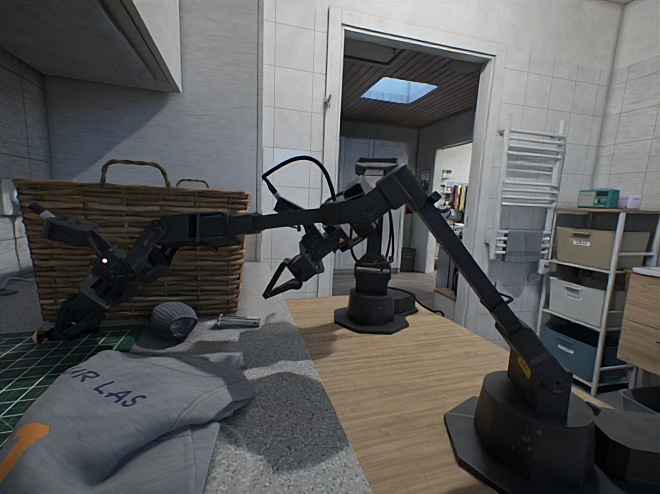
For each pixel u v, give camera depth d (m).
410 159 5.686
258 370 0.425
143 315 0.583
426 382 0.604
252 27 1.050
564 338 2.185
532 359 0.388
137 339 0.499
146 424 0.267
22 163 0.829
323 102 1.734
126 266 0.462
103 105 0.968
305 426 0.325
